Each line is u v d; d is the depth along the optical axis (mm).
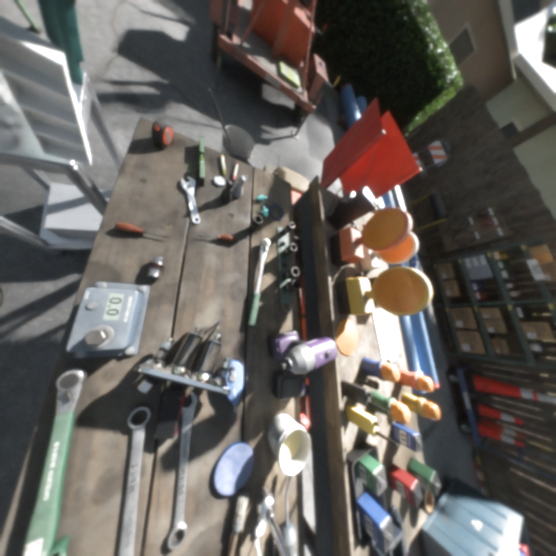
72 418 330
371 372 694
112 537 329
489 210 2875
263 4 1431
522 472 2453
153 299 476
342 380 663
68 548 301
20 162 412
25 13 1058
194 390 469
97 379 380
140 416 400
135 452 372
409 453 758
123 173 518
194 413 454
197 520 399
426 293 487
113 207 482
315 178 876
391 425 744
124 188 509
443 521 1696
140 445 380
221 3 1506
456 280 3148
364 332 810
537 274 2269
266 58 1797
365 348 785
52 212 790
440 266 3340
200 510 407
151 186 550
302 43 1900
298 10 1763
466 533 1588
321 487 604
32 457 308
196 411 458
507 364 2734
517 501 2450
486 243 3130
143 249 495
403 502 666
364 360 740
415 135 4520
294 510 511
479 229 2966
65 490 317
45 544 275
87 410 360
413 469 707
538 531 2261
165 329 473
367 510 523
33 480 302
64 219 806
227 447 469
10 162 407
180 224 567
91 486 334
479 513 1751
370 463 549
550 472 2253
